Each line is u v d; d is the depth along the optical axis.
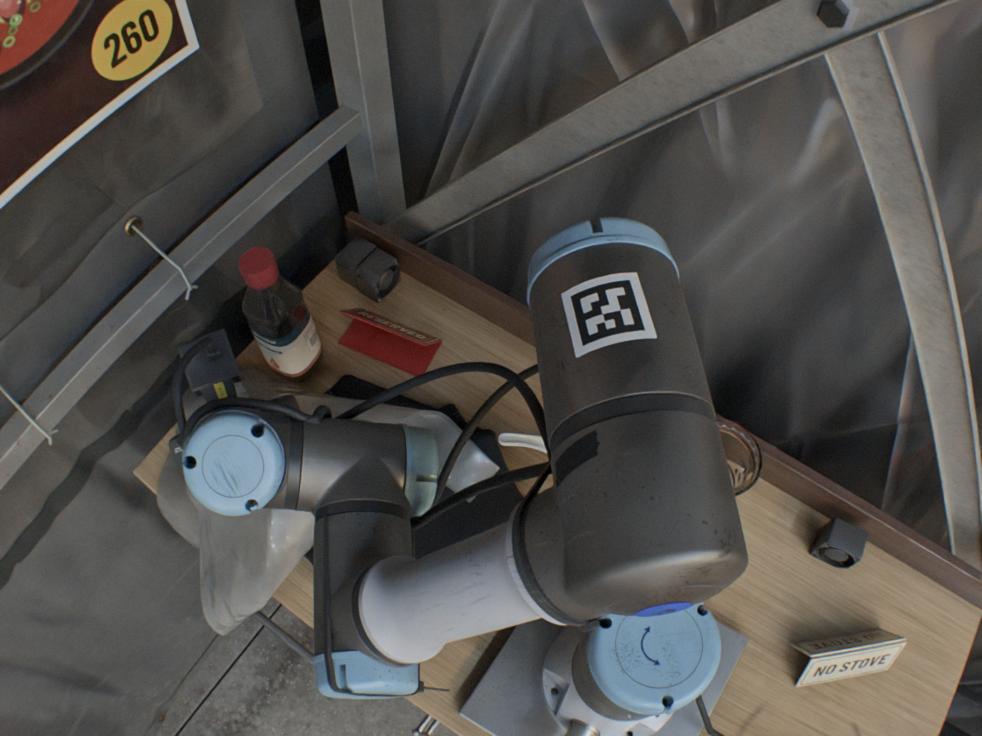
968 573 0.628
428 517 0.447
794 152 0.907
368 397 0.776
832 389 1.204
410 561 0.392
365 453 0.444
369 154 0.860
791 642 0.648
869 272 0.972
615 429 0.277
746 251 1.100
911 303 0.535
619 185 2.153
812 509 0.722
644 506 0.258
